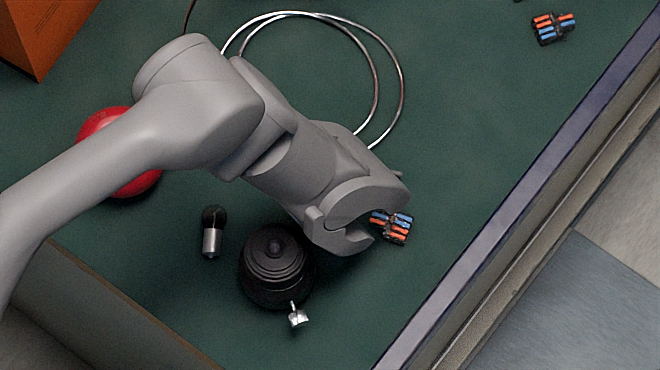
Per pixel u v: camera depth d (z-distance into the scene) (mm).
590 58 1557
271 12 1566
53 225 1089
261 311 1477
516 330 2090
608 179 2157
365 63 1557
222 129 1118
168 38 1568
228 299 1481
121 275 1490
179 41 1132
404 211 1508
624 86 1564
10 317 2101
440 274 1488
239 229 1503
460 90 1547
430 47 1562
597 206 2144
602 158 2079
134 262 1494
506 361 2077
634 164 2163
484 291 1984
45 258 1619
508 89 1547
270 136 1202
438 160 1524
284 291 1428
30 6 1445
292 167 1251
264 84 1192
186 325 1474
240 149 1195
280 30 1570
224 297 1482
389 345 1467
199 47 1135
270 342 1468
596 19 1571
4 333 2094
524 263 2033
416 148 1528
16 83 1553
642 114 2098
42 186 1085
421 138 1532
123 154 1105
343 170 1313
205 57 1131
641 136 2176
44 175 1090
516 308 2099
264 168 1237
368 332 1470
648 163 2164
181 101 1116
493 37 1565
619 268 2116
